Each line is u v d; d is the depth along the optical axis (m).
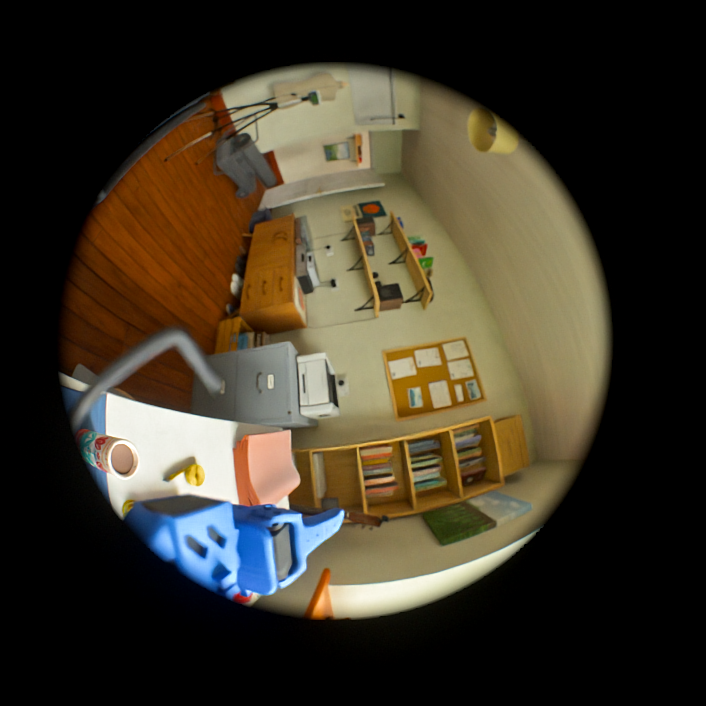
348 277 2.197
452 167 1.687
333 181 2.917
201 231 1.470
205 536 0.055
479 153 1.204
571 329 0.868
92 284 0.564
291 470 0.671
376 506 1.224
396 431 1.511
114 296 0.701
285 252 1.875
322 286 2.198
